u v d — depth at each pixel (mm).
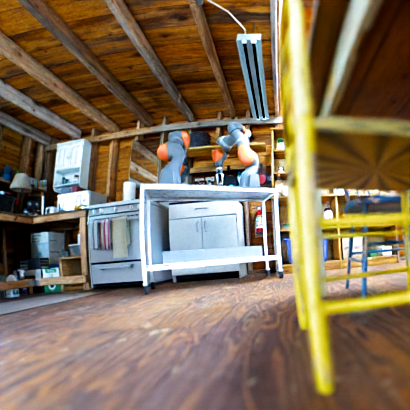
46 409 194
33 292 1518
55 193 2119
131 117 2285
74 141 1976
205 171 2678
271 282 1891
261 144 2673
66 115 1753
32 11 611
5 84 981
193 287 1785
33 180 1721
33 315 699
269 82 2368
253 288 1600
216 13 1324
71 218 1666
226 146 2247
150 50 1419
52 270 1618
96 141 2182
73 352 402
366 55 505
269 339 598
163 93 2077
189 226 2269
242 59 1559
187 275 2314
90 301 1137
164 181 1586
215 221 2353
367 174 613
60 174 1997
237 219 2472
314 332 341
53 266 1766
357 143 415
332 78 525
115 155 2372
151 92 1992
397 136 393
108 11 953
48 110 1533
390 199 981
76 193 1875
